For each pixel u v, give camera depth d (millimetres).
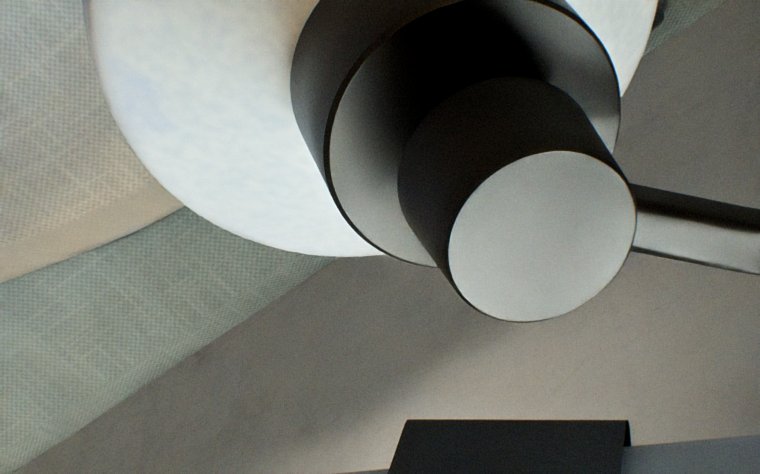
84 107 362
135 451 761
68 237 378
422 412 650
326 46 186
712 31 704
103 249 382
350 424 674
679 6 354
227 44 198
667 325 597
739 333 572
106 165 369
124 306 390
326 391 700
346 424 676
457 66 181
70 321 392
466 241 167
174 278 386
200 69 201
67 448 800
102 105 362
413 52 179
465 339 665
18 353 397
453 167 167
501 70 183
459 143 168
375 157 184
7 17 351
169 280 387
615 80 187
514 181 165
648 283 619
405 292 713
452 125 171
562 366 618
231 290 388
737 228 179
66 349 396
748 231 179
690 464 111
